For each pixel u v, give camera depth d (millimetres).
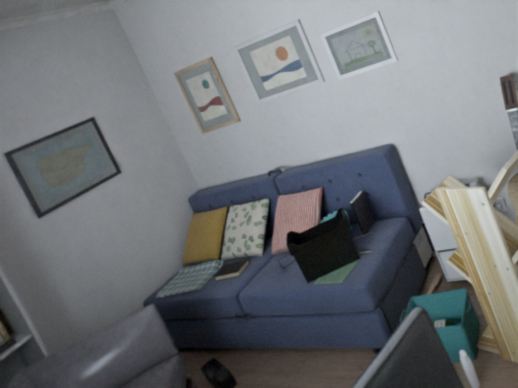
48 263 2955
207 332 3103
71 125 3287
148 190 3640
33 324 2808
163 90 3844
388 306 2547
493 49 2662
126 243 3393
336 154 3330
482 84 2749
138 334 2408
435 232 2793
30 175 2987
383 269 2599
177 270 3668
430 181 3086
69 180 3171
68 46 3414
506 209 2915
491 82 2724
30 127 3069
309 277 2663
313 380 2559
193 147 3903
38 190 3002
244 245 3318
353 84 3102
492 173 2891
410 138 3050
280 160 3559
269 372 2764
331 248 2655
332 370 2575
